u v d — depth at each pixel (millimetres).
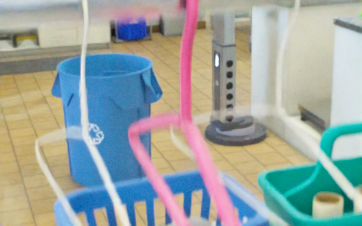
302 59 5218
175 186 1177
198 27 9398
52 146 5364
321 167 1141
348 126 1127
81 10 427
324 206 1091
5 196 4530
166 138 5477
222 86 5237
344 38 4383
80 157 4575
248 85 6818
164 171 4862
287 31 478
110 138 4468
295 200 1146
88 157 4536
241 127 5347
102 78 4301
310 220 1055
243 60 7747
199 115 5990
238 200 1120
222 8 459
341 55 4441
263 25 5493
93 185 4596
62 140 5483
